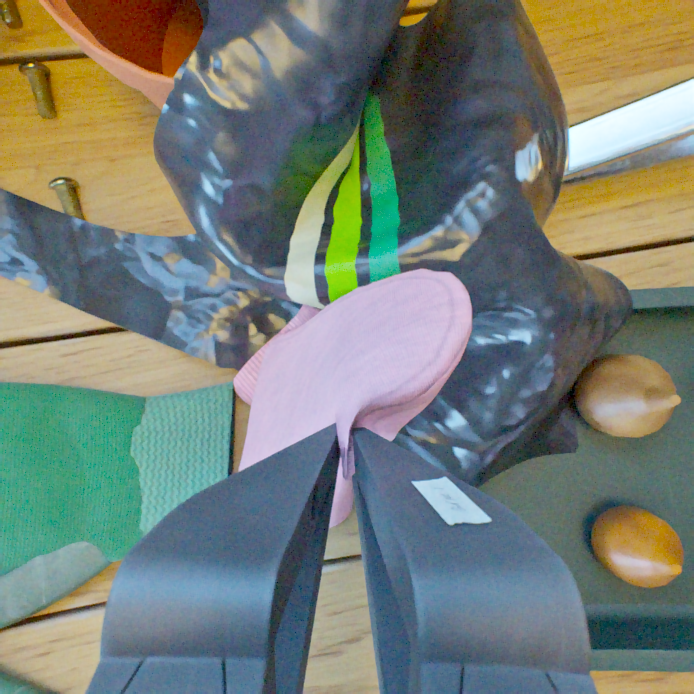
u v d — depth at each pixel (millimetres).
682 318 304
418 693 69
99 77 304
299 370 208
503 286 212
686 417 304
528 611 67
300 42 182
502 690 65
